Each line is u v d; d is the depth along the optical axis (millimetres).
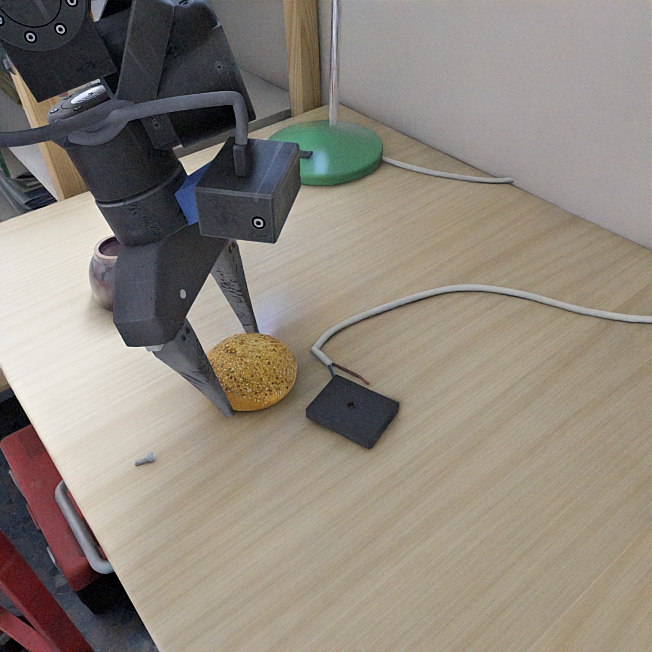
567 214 652
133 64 312
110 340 533
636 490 409
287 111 925
